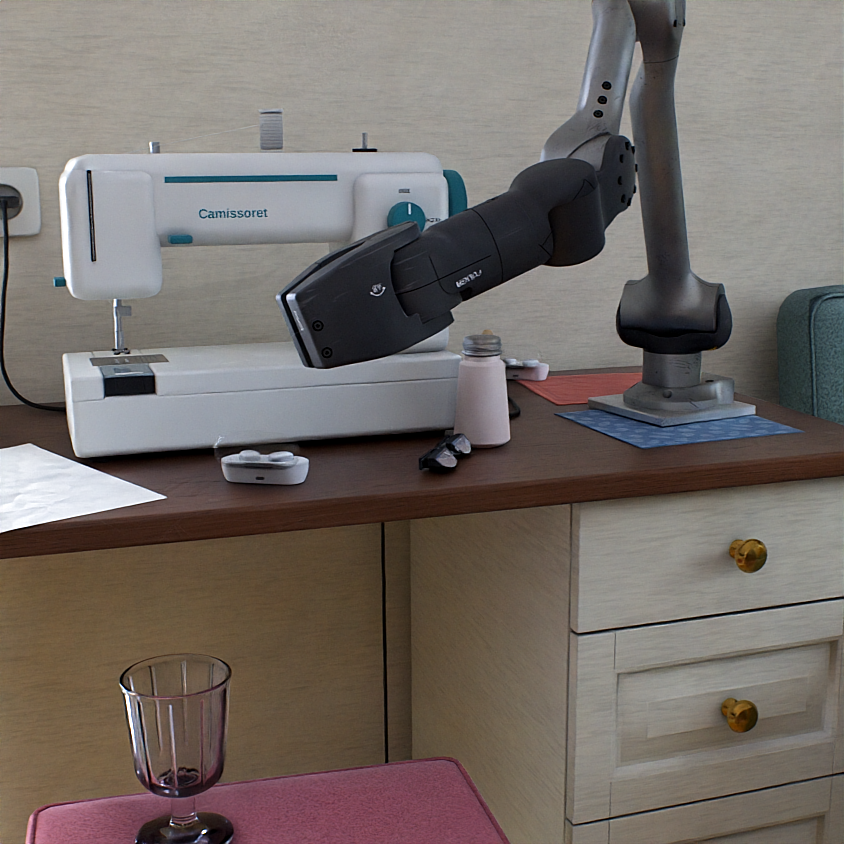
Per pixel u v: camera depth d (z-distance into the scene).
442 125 1.588
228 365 1.203
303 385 1.211
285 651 1.655
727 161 1.728
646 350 1.369
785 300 1.719
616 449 1.210
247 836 1.063
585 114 1.051
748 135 1.730
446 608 1.524
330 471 1.130
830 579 1.243
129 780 1.620
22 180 1.427
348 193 1.224
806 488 1.212
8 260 1.380
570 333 1.700
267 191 1.199
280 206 1.205
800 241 1.790
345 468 1.141
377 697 1.711
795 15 1.719
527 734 1.294
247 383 1.192
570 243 0.982
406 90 1.565
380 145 1.567
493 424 1.210
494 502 1.083
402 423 1.251
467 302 1.644
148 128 1.474
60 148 1.447
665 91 1.194
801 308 1.674
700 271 1.747
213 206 1.185
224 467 1.091
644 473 1.126
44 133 1.438
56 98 1.435
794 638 1.243
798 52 1.731
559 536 1.180
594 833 1.210
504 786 1.370
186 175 1.172
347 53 1.532
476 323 1.654
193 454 1.202
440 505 1.067
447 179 1.279
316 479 1.102
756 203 1.755
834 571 1.243
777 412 1.386
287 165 1.202
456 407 1.228
